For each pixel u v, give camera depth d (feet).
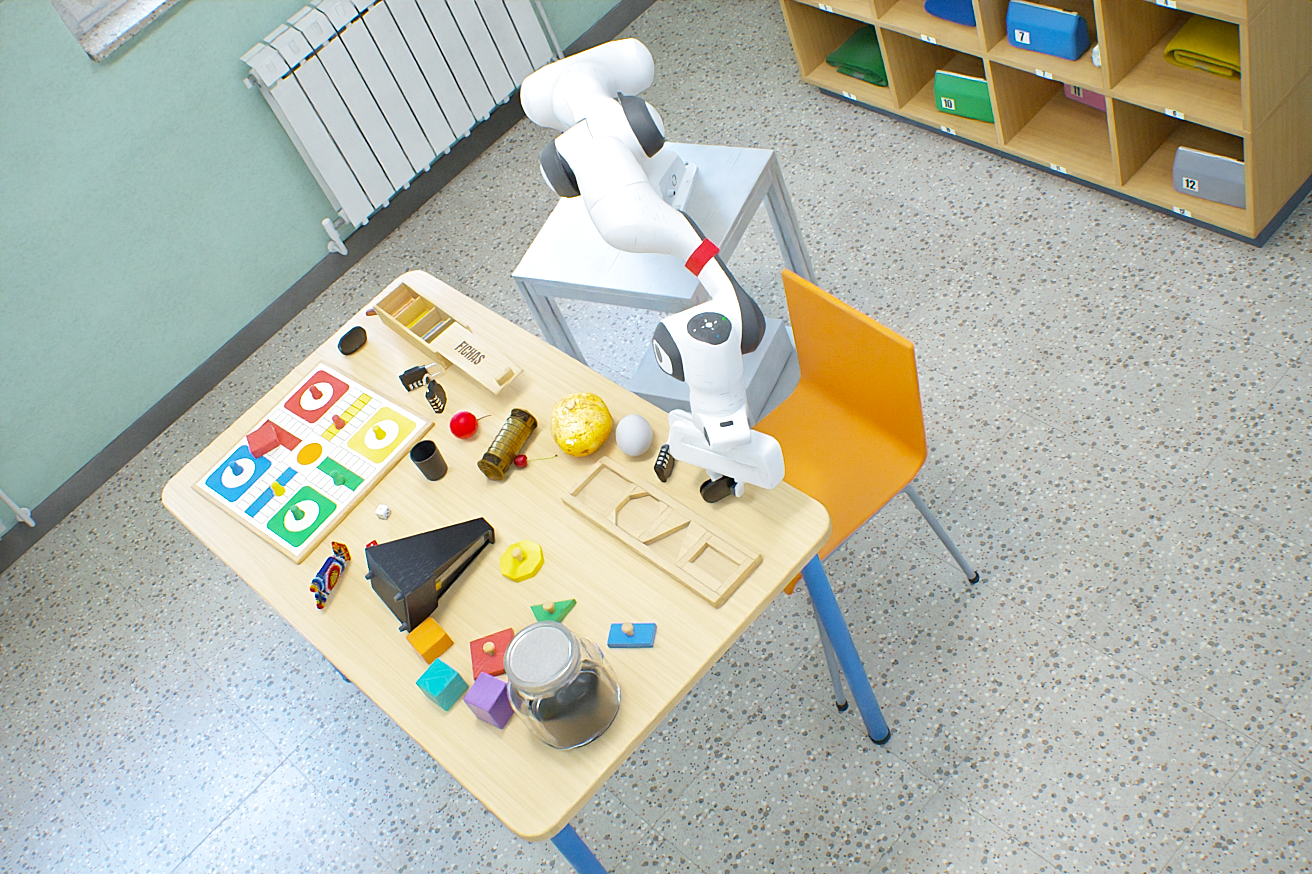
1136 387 10.709
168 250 13.142
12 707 12.168
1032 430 10.754
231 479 9.477
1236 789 8.688
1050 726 9.288
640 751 10.084
